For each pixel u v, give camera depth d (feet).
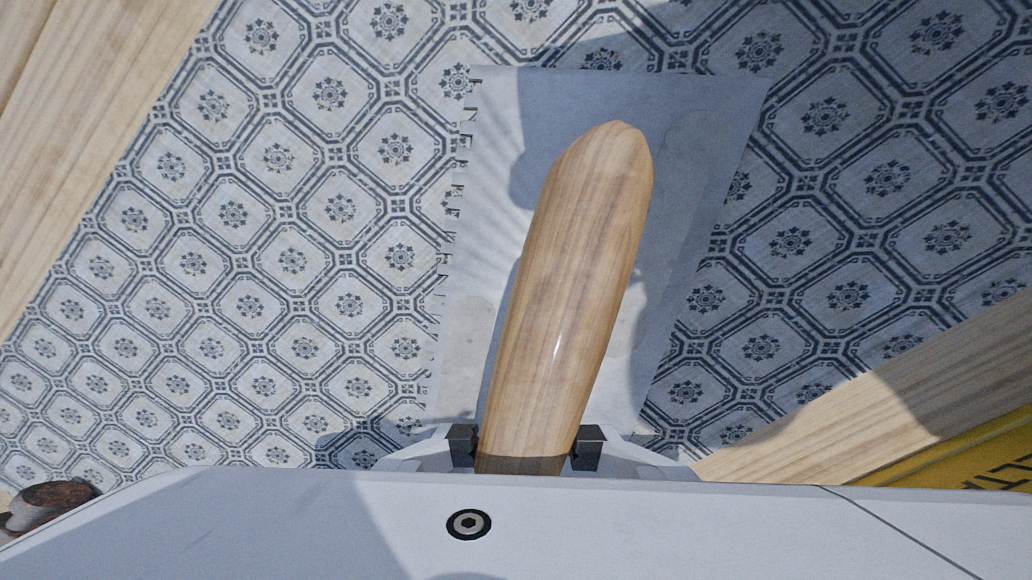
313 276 0.479
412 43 0.384
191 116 0.436
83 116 0.456
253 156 0.441
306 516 0.185
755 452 0.478
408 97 0.400
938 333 0.405
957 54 0.333
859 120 0.356
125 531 0.181
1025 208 0.361
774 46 0.348
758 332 0.429
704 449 0.483
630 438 0.492
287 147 0.433
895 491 0.178
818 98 0.355
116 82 0.438
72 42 0.431
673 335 0.443
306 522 0.180
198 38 0.409
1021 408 0.417
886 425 0.446
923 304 0.398
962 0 0.322
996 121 0.344
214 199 0.464
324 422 0.548
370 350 0.501
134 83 0.436
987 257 0.377
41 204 0.501
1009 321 0.395
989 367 0.412
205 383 0.554
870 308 0.406
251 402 0.554
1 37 0.439
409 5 0.375
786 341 0.428
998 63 0.331
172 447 0.603
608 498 0.184
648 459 0.261
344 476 0.226
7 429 0.639
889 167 0.365
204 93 0.426
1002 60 0.330
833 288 0.405
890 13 0.330
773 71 0.353
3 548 0.174
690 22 0.350
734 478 0.494
